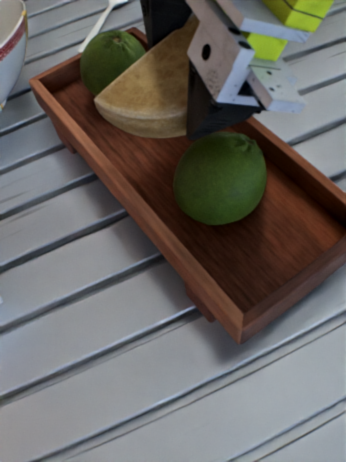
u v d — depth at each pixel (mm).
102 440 302
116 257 365
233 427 287
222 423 289
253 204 299
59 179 416
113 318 338
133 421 307
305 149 402
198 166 286
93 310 343
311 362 303
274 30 193
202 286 281
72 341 331
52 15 575
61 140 439
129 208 336
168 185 353
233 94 208
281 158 337
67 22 563
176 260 300
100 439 303
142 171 364
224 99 209
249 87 209
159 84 287
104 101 295
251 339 317
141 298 344
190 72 238
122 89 293
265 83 193
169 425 292
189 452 281
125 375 314
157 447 285
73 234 385
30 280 363
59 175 419
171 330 328
